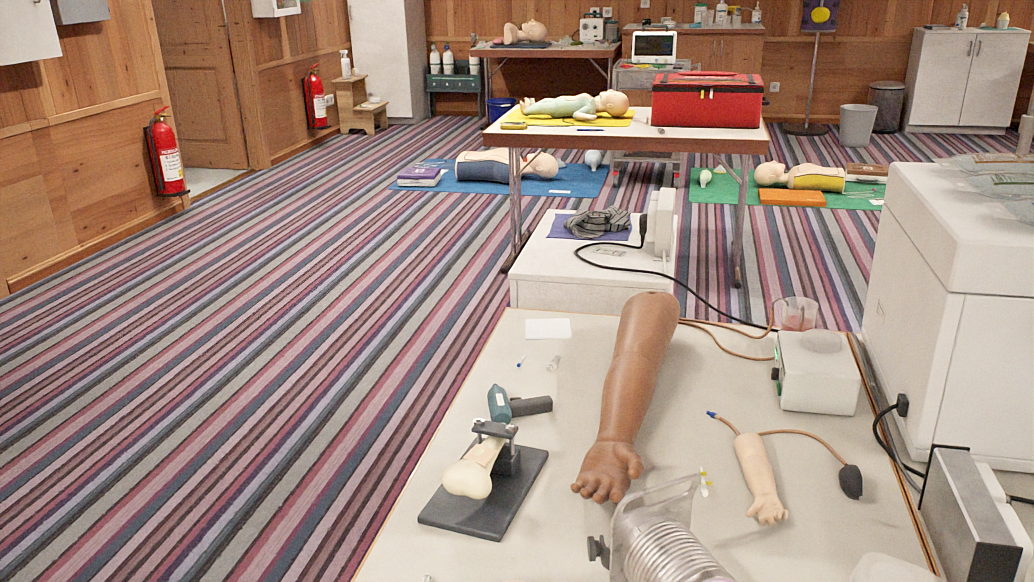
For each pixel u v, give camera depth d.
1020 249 1.073
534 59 7.697
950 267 1.113
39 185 4.024
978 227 1.132
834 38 7.044
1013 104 6.590
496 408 1.352
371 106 7.201
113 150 4.521
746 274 3.941
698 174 5.718
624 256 1.954
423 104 7.877
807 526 1.112
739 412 1.392
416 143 6.896
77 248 4.292
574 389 1.477
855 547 1.071
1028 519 1.117
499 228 4.687
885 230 1.492
